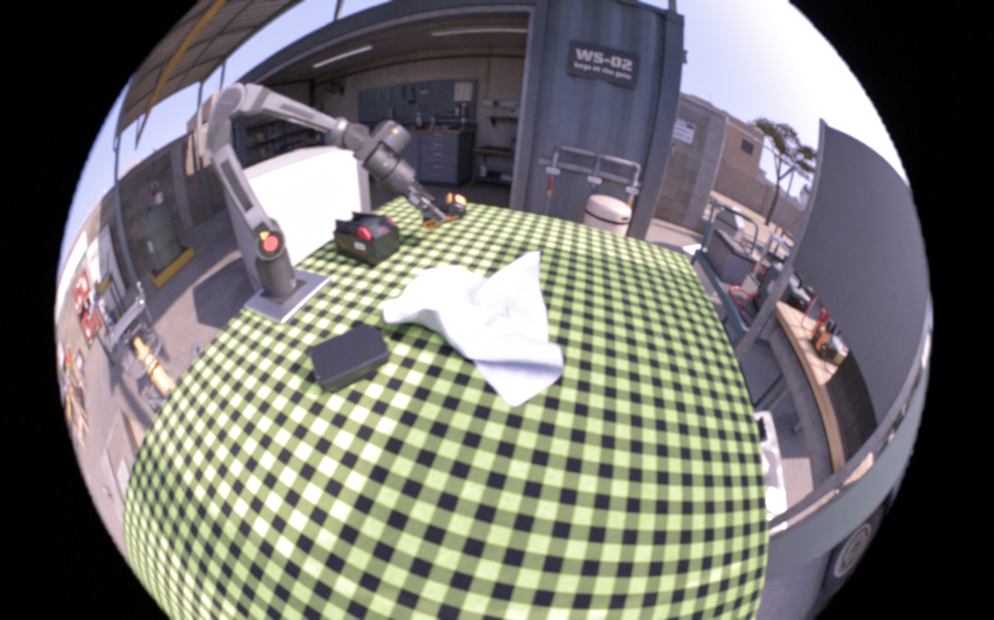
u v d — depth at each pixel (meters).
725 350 0.475
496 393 0.380
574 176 1.940
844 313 0.302
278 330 0.425
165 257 1.863
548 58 1.393
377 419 0.332
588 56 1.279
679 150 3.219
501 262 0.638
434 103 3.598
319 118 0.343
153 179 1.703
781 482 0.641
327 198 1.263
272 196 0.984
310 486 0.248
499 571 0.209
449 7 1.168
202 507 0.164
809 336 0.556
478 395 0.375
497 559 0.220
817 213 0.397
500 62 3.015
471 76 3.258
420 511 0.253
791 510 0.296
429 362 0.410
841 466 0.188
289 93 3.196
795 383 0.536
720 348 0.479
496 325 0.463
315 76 3.350
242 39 1.072
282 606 0.118
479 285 0.560
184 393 0.279
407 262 0.613
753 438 0.314
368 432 0.316
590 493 0.278
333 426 0.314
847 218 0.247
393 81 3.479
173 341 1.300
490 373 0.402
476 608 0.175
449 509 0.259
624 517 0.252
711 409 0.365
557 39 1.249
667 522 0.240
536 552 0.226
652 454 0.314
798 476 0.859
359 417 0.330
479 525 0.248
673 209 3.850
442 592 0.186
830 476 0.217
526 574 0.207
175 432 0.221
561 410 0.365
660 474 0.291
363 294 0.518
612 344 0.467
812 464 0.332
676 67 1.087
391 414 0.340
